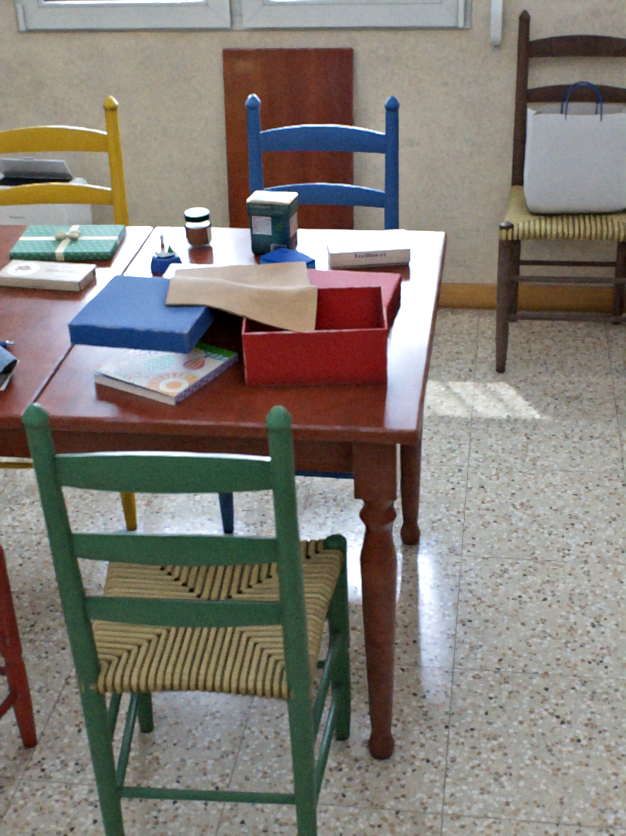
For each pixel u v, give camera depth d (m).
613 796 2.324
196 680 1.970
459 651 2.692
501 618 2.782
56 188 3.140
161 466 1.714
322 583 2.159
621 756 2.410
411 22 3.749
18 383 2.191
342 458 2.116
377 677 2.322
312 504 3.205
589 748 2.431
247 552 1.797
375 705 2.361
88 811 2.342
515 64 3.787
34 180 3.947
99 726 2.019
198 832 2.288
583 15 3.690
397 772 2.396
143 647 2.036
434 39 3.785
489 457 3.369
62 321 2.407
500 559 2.971
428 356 2.224
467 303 4.175
